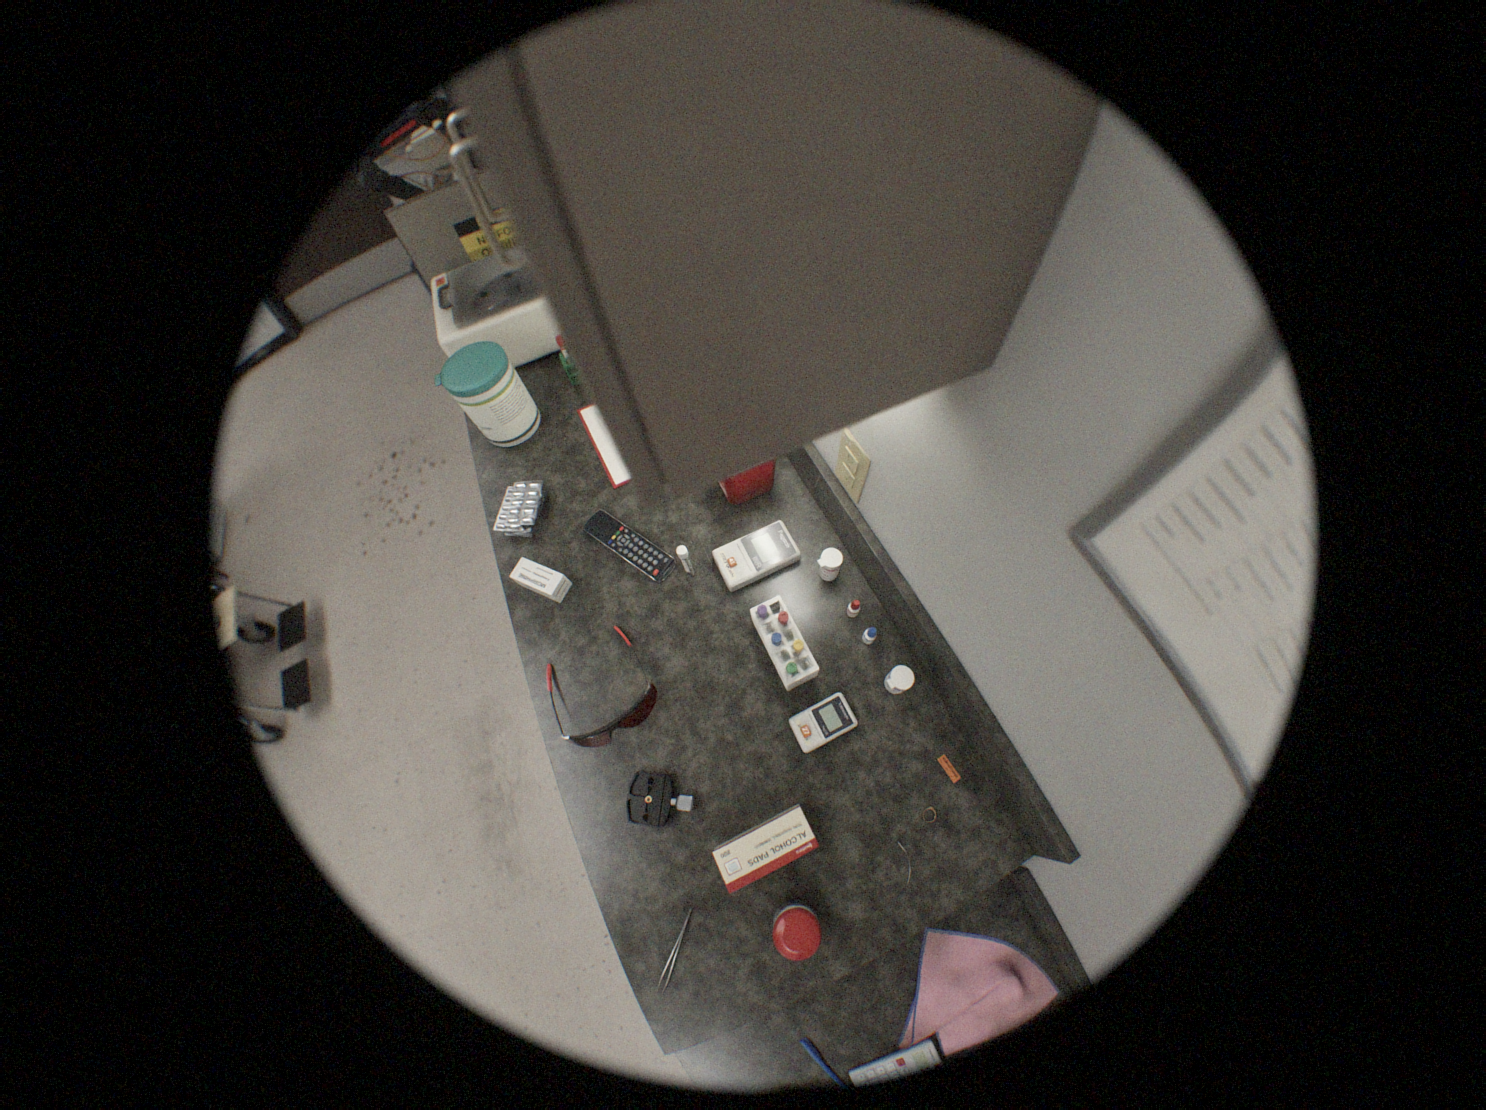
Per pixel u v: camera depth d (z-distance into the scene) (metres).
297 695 1.496
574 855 1.406
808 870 0.634
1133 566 0.324
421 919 1.299
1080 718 0.455
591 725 0.730
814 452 0.826
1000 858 0.628
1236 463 0.227
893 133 0.182
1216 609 0.270
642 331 0.212
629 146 0.147
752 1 0.121
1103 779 0.451
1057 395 0.334
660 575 0.826
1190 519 0.268
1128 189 0.219
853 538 0.793
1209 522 0.256
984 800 0.664
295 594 1.828
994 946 0.701
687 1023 0.547
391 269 2.736
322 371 2.459
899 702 0.733
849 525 0.785
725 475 0.336
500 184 0.140
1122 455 0.303
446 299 0.990
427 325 2.565
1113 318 0.267
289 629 1.611
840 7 0.131
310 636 1.742
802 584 0.825
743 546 0.827
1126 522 0.316
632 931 0.602
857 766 0.694
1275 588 0.225
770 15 0.128
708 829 0.662
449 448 2.142
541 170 0.142
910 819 0.658
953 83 0.171
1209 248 0.194
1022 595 0.471
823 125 0.169
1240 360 0.206
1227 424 0.224
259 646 1.721
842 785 0.683
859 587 0.819
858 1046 0.641
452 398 2.286
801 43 0.139
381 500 2.027
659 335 0.218
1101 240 0.251
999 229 0.255
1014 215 0.250
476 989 1.206
